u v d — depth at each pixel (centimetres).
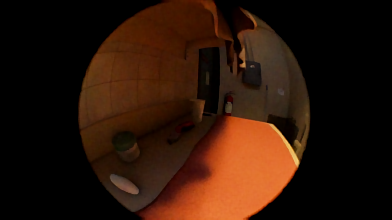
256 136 25.1
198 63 57.1
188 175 12.5
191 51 44.9
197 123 39.2
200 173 13.2
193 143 24.0
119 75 13.8
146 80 23.6
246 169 12.3
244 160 15.2
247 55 97.7
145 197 5.8
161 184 9.8
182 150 20.6
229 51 12.6
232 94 139.0
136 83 20.3
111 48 6.2
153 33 17.3
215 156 18.0
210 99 145.8
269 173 8.2
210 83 132.7
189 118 45.7
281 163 8.3
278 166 8.2
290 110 68.2
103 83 9.3
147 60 21.0
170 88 35.8
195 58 51.5
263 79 99.7
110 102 13.2
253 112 126.1
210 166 14.9
